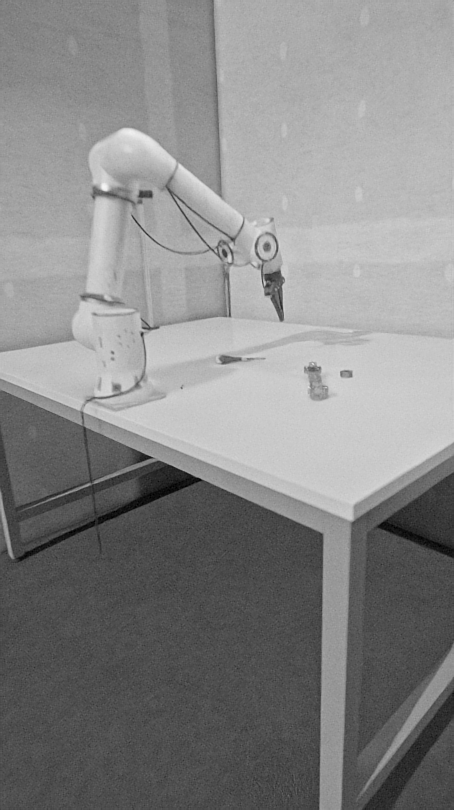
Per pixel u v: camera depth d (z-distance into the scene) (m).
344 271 2.224
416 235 1.948
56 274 2.185
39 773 1.296
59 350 2.020
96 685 1.551
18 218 2.040
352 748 0.922
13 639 1.753
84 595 1.961
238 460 0.905
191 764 1.300
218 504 2.607
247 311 2.734
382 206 2.024
